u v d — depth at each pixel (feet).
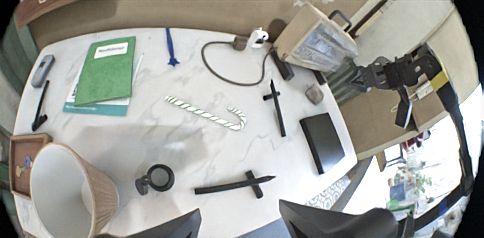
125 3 0.727
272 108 1.120
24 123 0.263
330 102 1.565
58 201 0.229
